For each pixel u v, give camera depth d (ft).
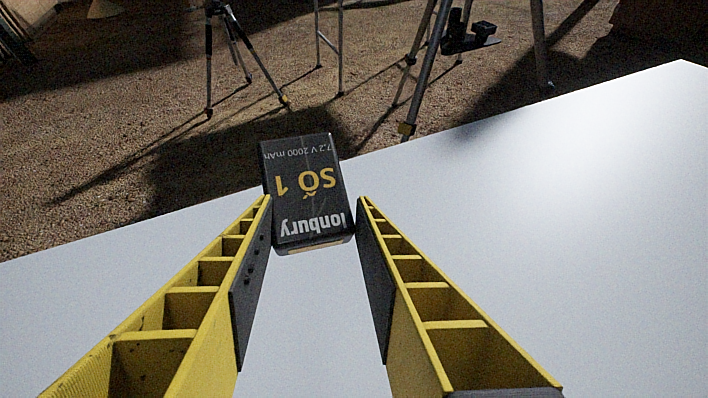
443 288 0.238
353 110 5.912
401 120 5.548
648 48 6.749
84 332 0.652
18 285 0.747
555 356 0.554
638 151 0.911
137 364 0.183
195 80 7.442
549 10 8.936
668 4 6.324
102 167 5.234
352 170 0.947
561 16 8.525
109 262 0.773
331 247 0.754
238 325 0.245
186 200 4.508
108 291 0.715
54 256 0.800
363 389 0.539
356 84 6.657
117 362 0.179
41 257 0.801
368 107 5.948
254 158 5.089
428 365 0.170
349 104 6.082
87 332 0.651
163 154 5.370
